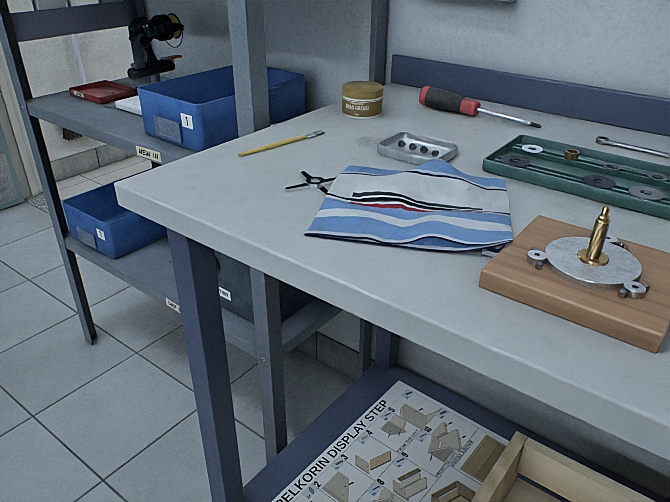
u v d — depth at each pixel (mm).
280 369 1115
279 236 552
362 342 1427
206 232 581
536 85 897
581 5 829
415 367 1358
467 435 1156
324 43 1137
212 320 770
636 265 467
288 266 521
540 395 404
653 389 378
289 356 1597
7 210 2358
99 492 1218
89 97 1280
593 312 424
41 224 2255
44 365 1557
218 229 567
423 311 450
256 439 1344
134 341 1647
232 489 949
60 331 1683
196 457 1299
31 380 1506
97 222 1332
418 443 1137
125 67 2701
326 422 1183
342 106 885
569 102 877
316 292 512
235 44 795
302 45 1173
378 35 1016
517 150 741
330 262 512
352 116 871
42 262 2012
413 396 1248
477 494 765
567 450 1126
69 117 1184
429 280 488
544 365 397
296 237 551
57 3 1290
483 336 424
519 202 623
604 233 457
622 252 485
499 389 1224
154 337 1663
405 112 901
